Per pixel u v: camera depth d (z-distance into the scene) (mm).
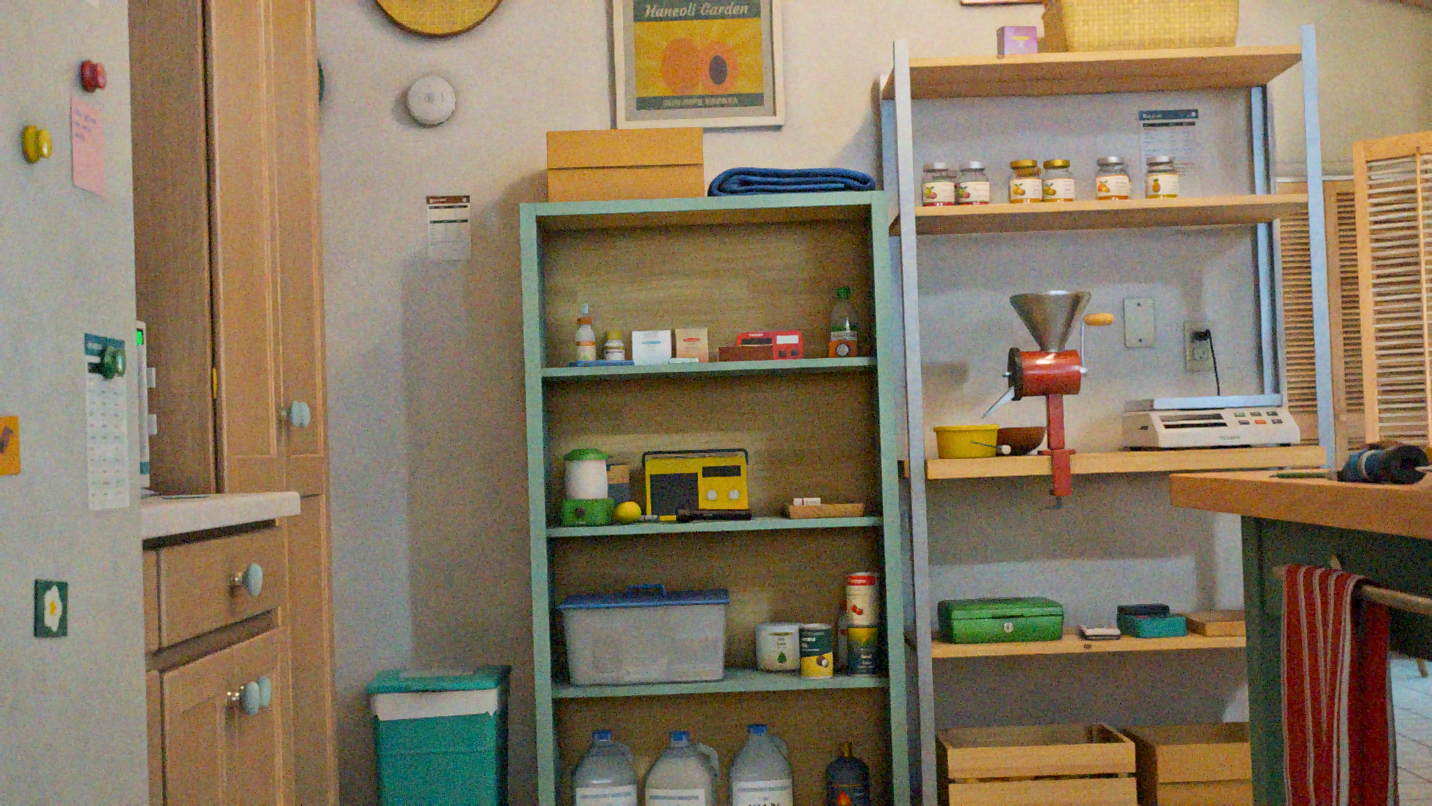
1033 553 4044
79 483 1457
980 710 4034
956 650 3667
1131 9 3747
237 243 2957
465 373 4057
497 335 4059
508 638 4040
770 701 4025
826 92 4073
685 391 4045
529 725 4035
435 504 4049
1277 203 3694
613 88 4074
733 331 4048
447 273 4063
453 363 4057
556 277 4052
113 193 1566
